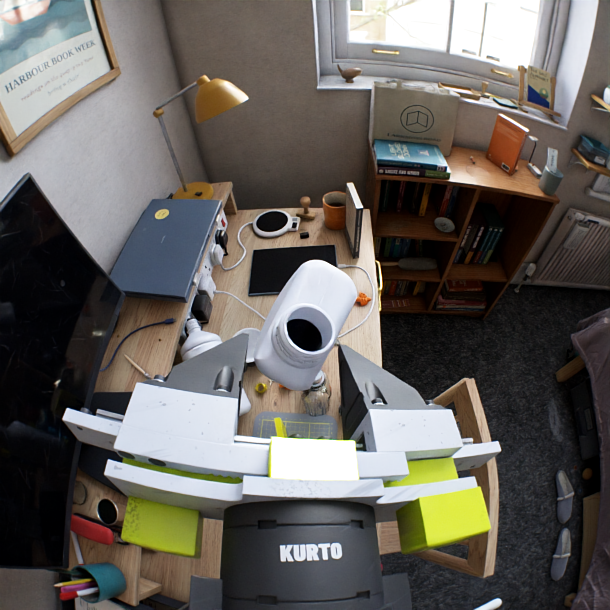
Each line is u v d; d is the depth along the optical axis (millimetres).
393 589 72
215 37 729
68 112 430
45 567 208
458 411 535
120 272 608
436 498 90
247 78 874
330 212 867
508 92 902
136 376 562
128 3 449
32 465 268
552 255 1313
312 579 61
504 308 1573
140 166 756
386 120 873
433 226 1123
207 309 701
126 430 91
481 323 1533
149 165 802
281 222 938
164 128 676
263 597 58
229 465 92
